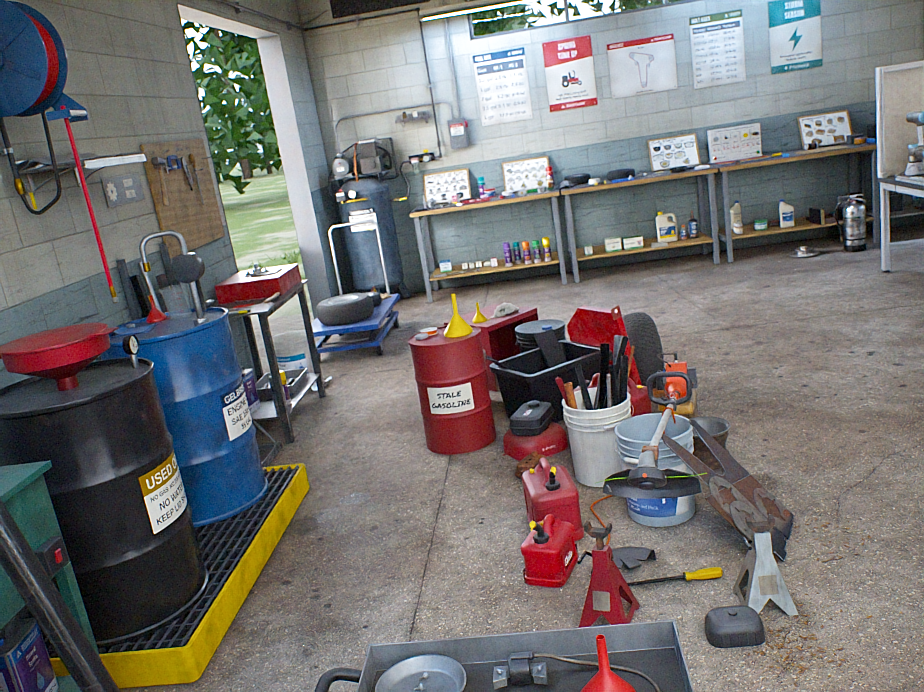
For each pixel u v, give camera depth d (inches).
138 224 169.59
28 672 91.23
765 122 311.47
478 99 317.84
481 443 169.65
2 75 114.31
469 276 337.49
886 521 119.86
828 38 301.67
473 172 325.83
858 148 287.19
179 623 114.65
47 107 120.14
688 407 154.65
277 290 196.62
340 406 210.97
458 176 324.58
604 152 319.48
